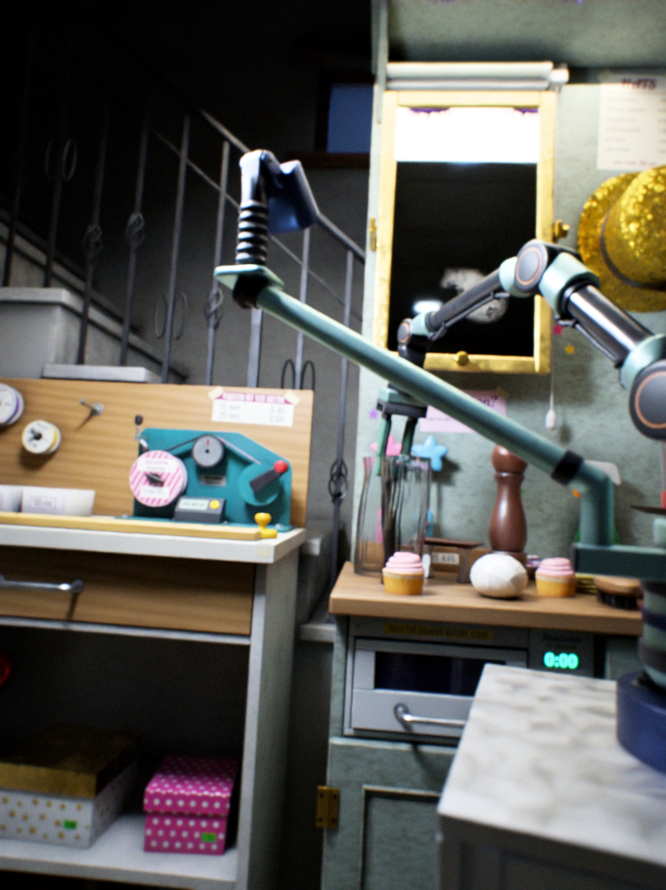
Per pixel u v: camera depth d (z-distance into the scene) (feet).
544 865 1.233
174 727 4.142
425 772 2.712
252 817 2.916
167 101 8.182
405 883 2.662
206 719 4.131
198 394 4.357
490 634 2.799
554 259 2.373
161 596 3.053
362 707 2.797
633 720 1.641
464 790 1.392
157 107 8.185
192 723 4.135
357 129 8.229
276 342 7.707
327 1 8.154
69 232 8.092
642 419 1.880
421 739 2.775
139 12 8.358
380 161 4.374
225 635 3.017
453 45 4.182
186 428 4.337
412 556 2.963
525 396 4.115
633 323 2.060
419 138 4.063
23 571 3.122
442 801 1.338
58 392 4.442
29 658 4.270
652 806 1.371
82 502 3.950
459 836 1.282
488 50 4.210
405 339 3.336
